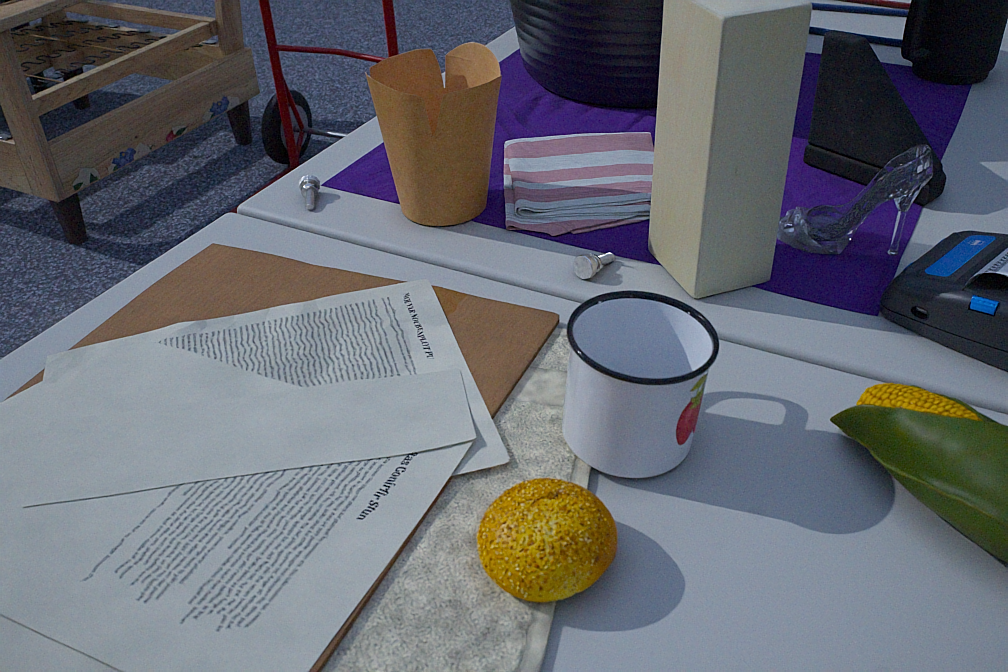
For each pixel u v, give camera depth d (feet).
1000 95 3.270
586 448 1.848
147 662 1.539
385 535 1.741
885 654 1.527
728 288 2.367
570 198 2.745
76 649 1.566
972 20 3.206
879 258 2.467
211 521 1.773
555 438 1.953
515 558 1.587
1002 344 2.052
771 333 2.232
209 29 8.439
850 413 1.793
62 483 1.877
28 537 1.767
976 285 2.098
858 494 1.809
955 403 1.736
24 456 1.950
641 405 1.734
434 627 1.591
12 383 2.208
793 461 1.888
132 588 1.659
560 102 3.383
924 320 2.167
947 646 1.534
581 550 1.590
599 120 3.241
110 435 1.987
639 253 2.540
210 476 1.870
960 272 2.158
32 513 1.815
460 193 2.642
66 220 7.548
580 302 2.410
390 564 1.691
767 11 1.970
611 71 3.209
